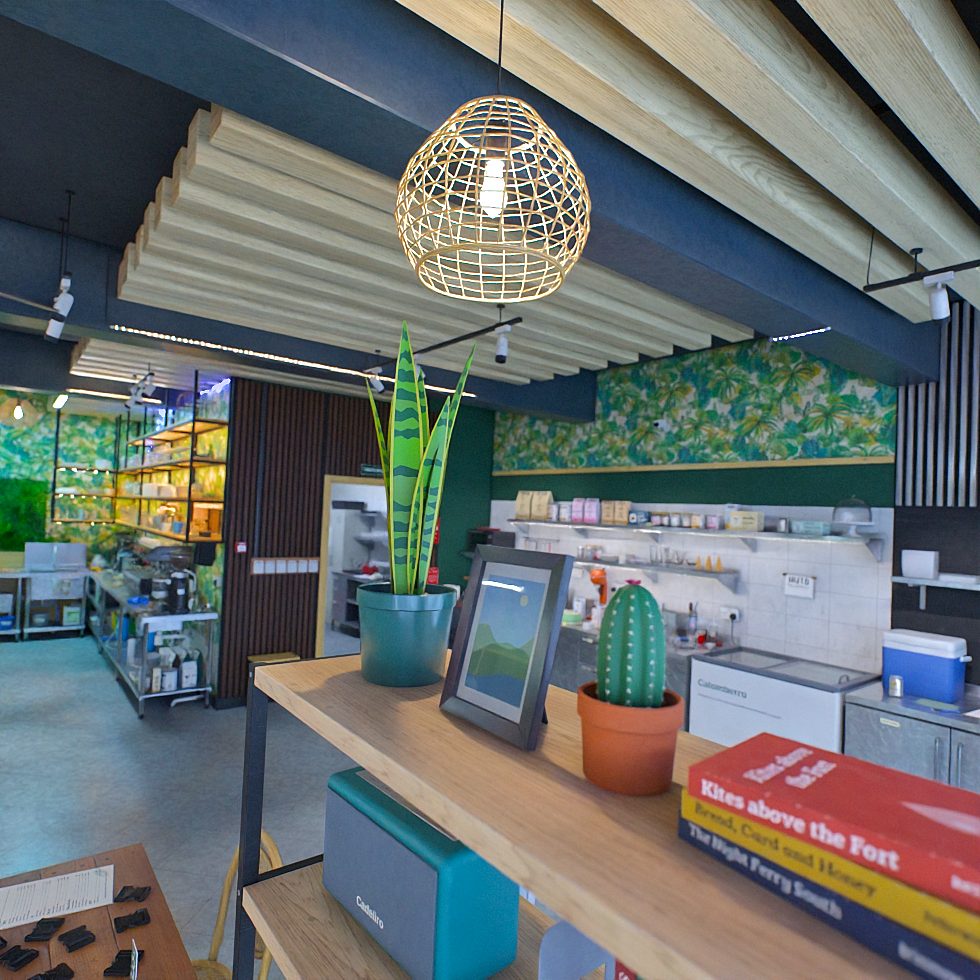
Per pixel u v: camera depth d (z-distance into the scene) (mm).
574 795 557
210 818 3622
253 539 5684
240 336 4054
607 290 3064
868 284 2603
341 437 6211
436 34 1563
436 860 725
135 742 4696
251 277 3104
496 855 486
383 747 649
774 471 4717
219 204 2389
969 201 2709
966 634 3740
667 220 2158
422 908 732
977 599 3707
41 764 4242
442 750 648
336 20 1398
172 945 1533
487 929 751
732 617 4851
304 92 1434
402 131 1566
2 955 1464
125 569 6738
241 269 3003
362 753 665
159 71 1386
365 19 1442
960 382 3824
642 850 469
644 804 545
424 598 865
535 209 1935
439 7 1386
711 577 4777
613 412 5990
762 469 4792
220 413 5893
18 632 7643
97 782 4013
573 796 555
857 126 1874
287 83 1406
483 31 1449
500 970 769
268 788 4036
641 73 1688
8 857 3146
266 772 4275
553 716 774
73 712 5283
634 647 572
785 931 383
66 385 5839
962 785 3146
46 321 3441
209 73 1385
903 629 3999
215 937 1903
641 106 1691
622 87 1639
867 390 4237
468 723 734
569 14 1516
